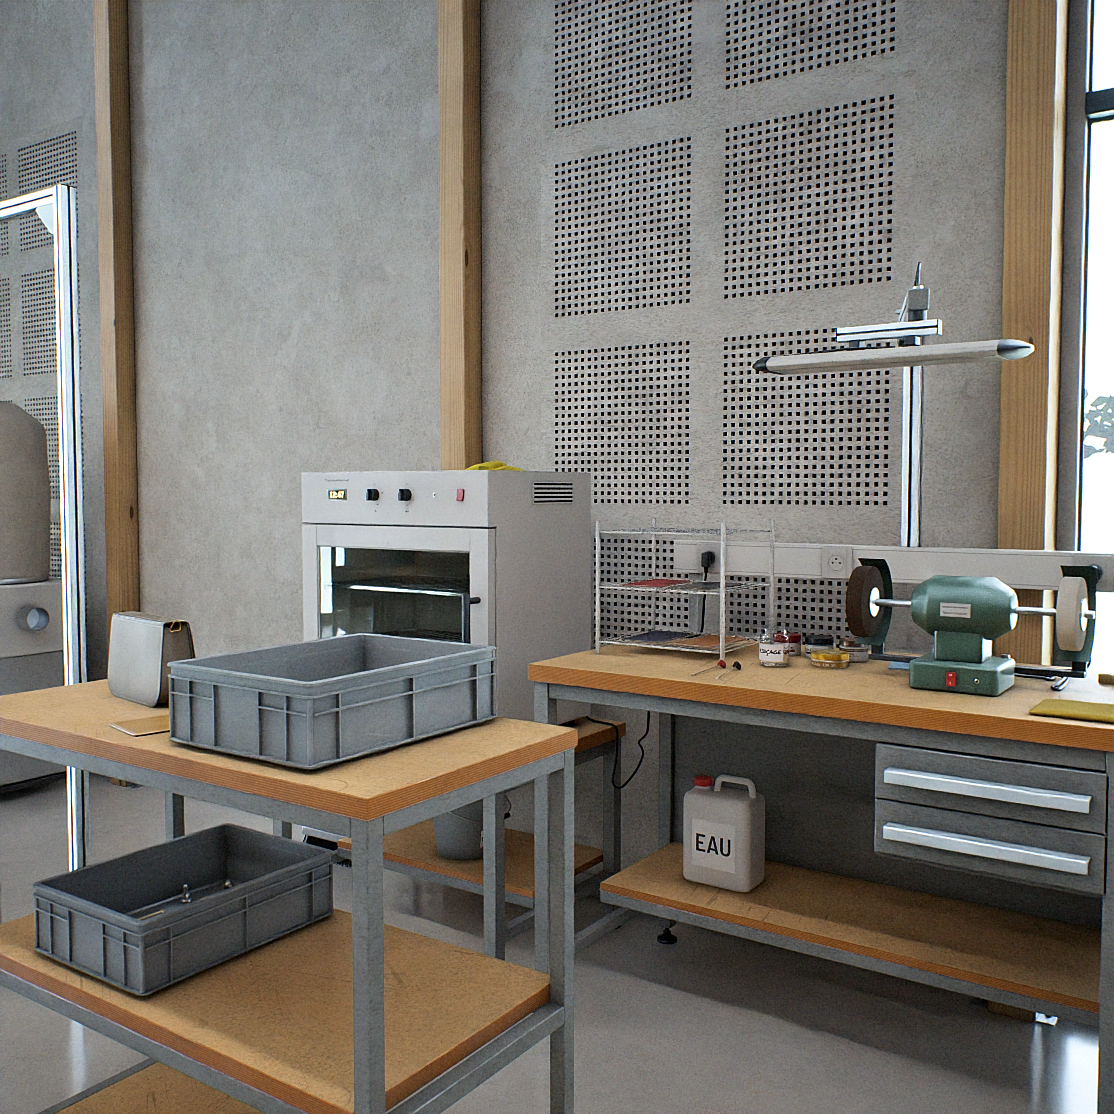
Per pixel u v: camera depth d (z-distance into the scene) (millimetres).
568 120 3436
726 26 3118
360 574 3359
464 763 1455
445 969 1732
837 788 2848
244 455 4386
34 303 5202
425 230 3792
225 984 1679
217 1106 2031
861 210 2919
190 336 4547
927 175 2817
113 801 4577
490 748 1539
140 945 1620
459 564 3459
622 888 2768
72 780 2857
